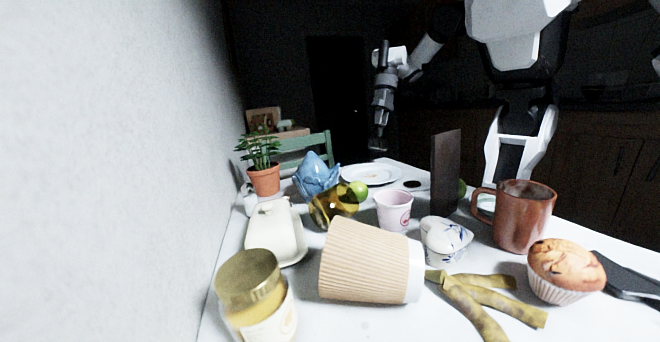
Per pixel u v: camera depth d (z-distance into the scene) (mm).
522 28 397
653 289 141
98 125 134
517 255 242
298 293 248
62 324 74
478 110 1520
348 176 625
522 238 233
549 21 343
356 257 199
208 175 403
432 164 322
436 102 2072
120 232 138
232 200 571
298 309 225
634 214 689
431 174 328
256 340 154
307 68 2629
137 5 199
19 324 63
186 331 186
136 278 141
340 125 4510
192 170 324
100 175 129
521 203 226
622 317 134
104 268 112
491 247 270
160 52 261
